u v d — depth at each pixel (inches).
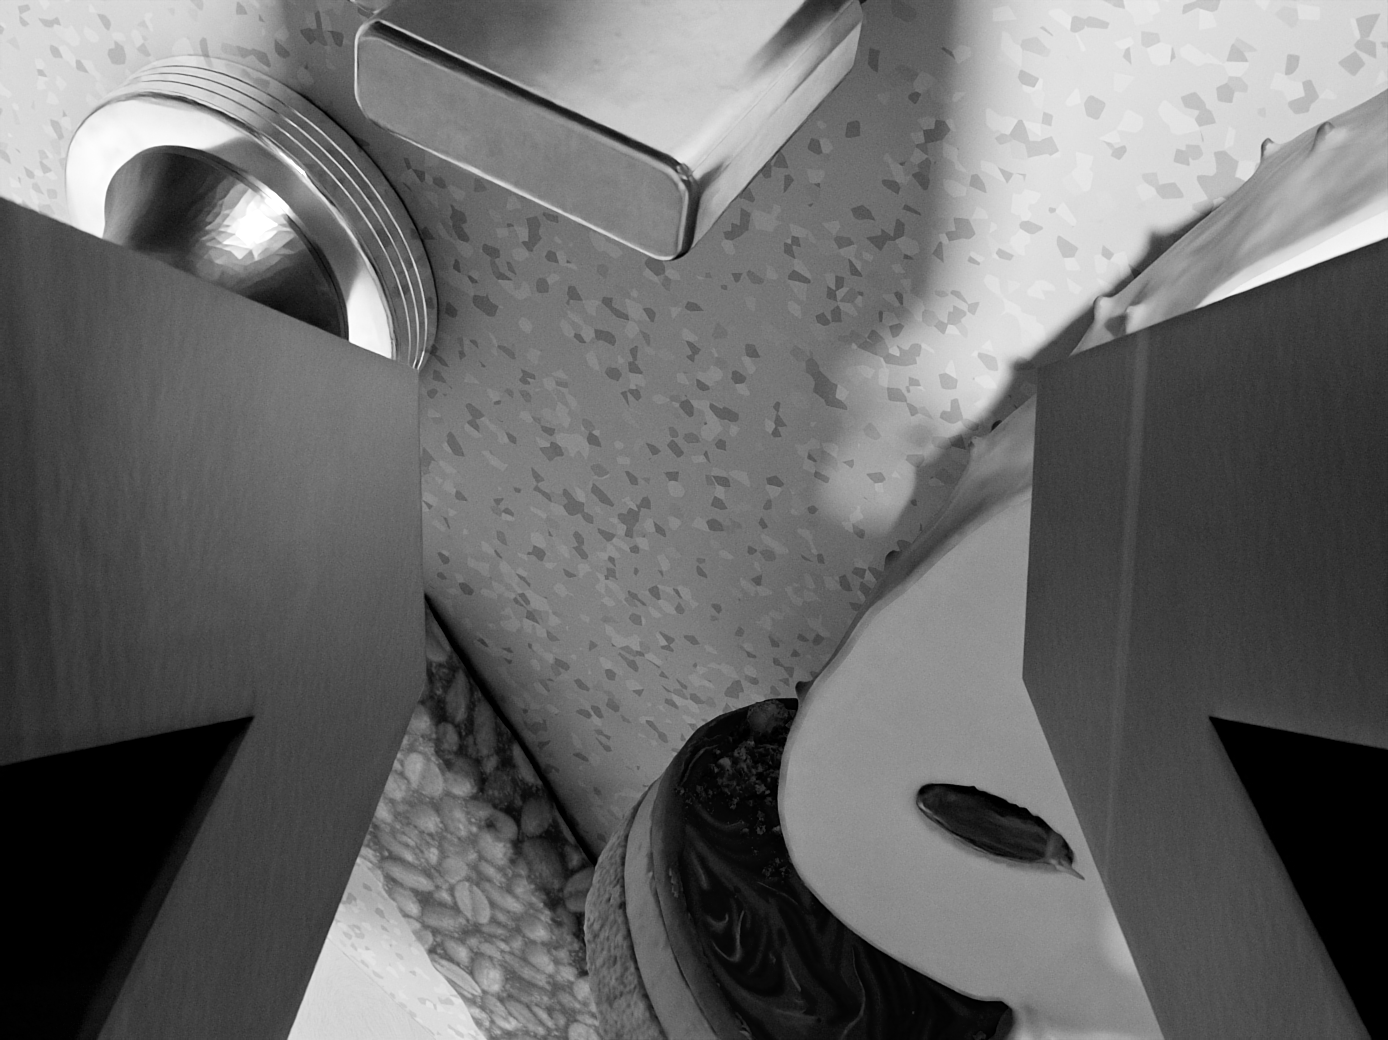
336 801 2.48
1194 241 7.66
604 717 14.62
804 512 12.43
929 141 10.42
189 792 2.06
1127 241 10.21
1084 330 10.66
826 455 12.06
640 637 13.89
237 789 2.11
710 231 11.46
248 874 2.16
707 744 11.81
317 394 2.32
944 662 8.82
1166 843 2.29
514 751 15.15
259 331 2.12
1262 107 9.44
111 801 2.05
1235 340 2.04
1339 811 2.03
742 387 12.06
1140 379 2.34
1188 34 9.40
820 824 9.89
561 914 15.41
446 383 13.29
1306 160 7.09
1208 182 9.80
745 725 12.08
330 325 12.65
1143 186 9.98
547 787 15.49
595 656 14.25
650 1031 10.79
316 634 2.36
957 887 9.69
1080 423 2.57
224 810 2.08
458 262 12.57
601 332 12.34
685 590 13.38
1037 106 10.00
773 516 12.58
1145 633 2.34
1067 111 9.94
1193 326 2.16
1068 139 10.03
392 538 2.67
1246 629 2.04
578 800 15.39
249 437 2.10
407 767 15.09
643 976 10.91
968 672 8.79
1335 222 6.72
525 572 14.07
